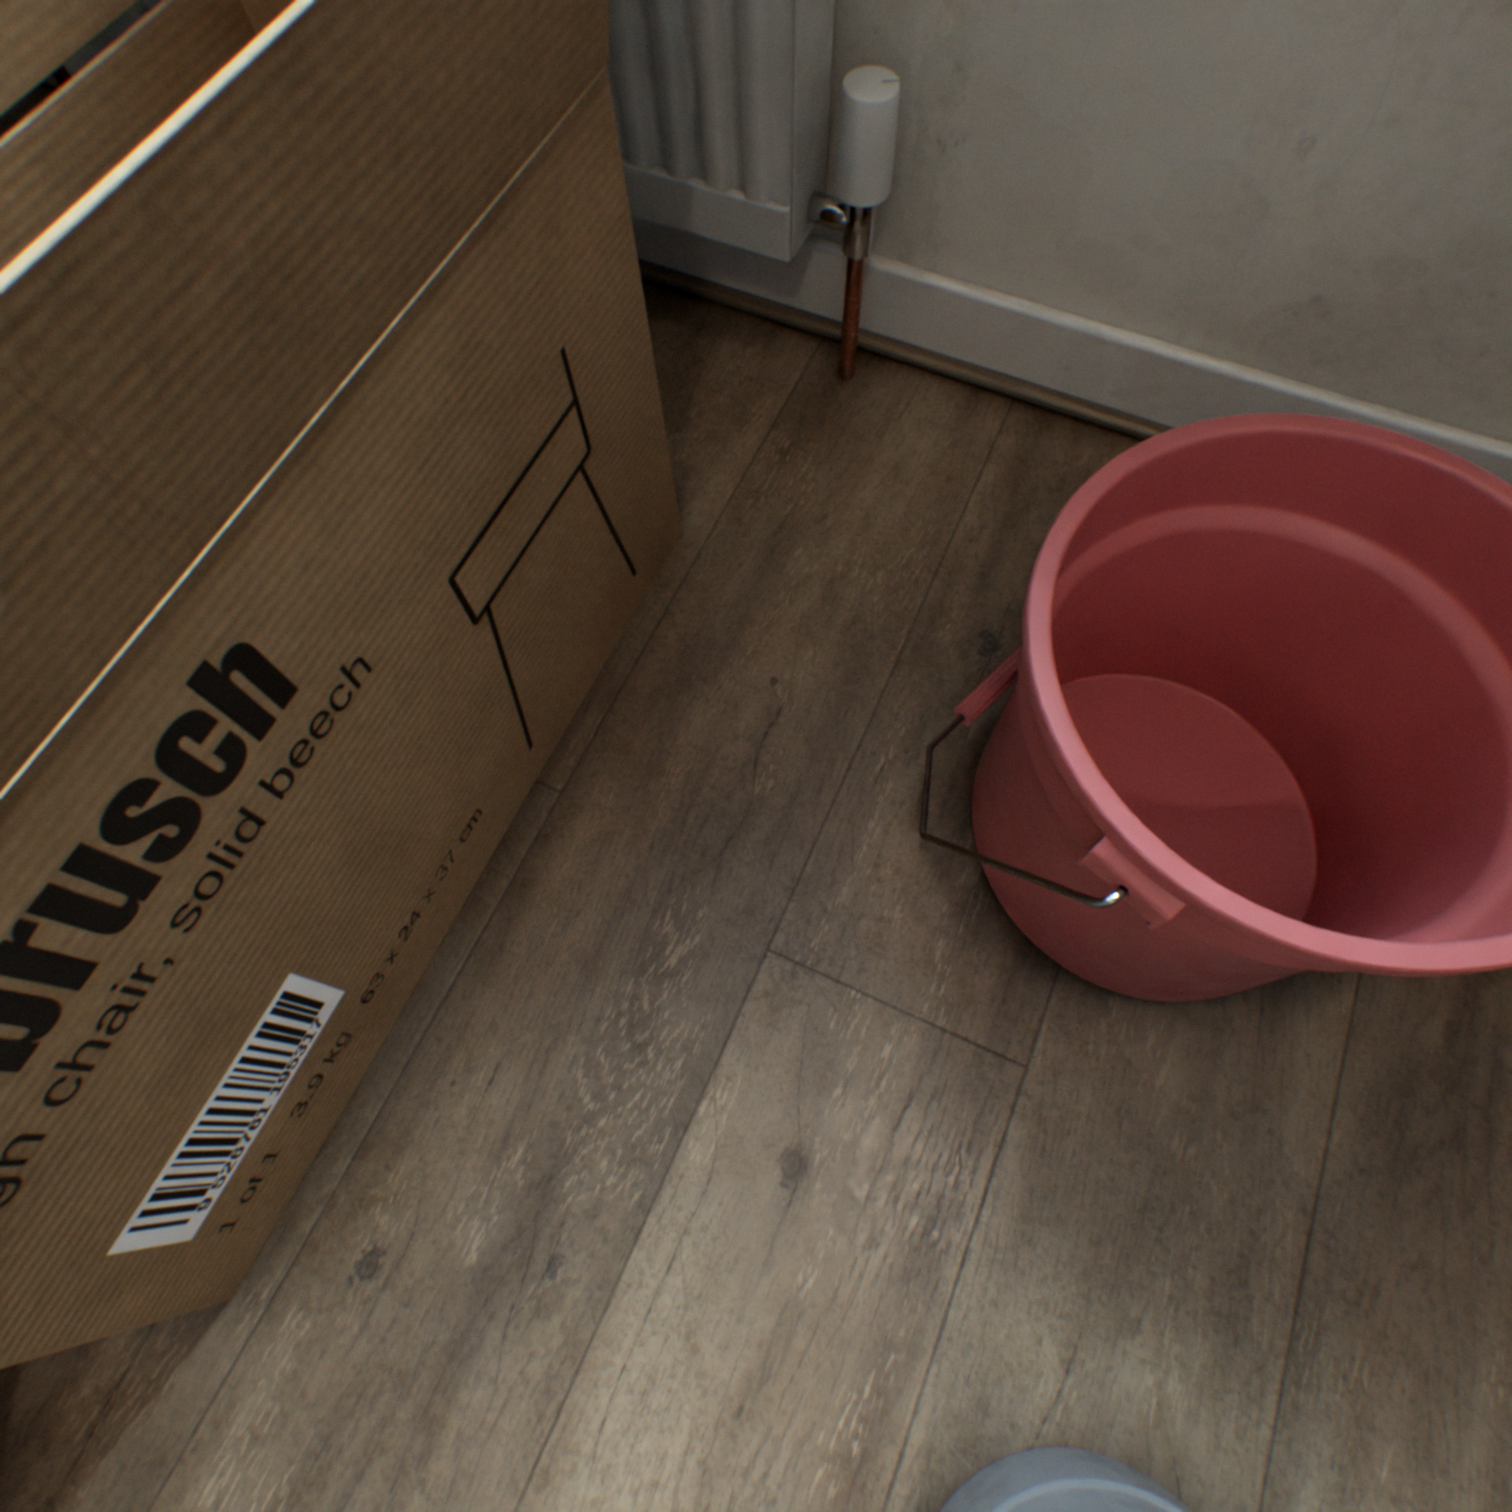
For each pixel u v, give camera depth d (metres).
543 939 0.643
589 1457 0.524
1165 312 0.727
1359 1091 0.594
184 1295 0.507
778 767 0.692
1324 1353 0.538
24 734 0.286
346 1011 0.554
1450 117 0.550
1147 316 0.736
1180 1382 0.533
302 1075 0.534
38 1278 0.395
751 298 0.870
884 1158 0.584
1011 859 0.581
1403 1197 0.570
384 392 0.384
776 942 0.640
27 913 0.319
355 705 0.448
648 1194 0.578
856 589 0.754
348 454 0.378
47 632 0.276
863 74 0.617
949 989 0.625
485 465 0.472
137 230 0.243
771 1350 0.543
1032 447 0.810
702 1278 0.558
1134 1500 0.463
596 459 0.584
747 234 0.713
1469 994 0.618
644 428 0.632
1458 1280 0.552
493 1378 0.540
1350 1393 0.530
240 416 0.311
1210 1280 0.554
